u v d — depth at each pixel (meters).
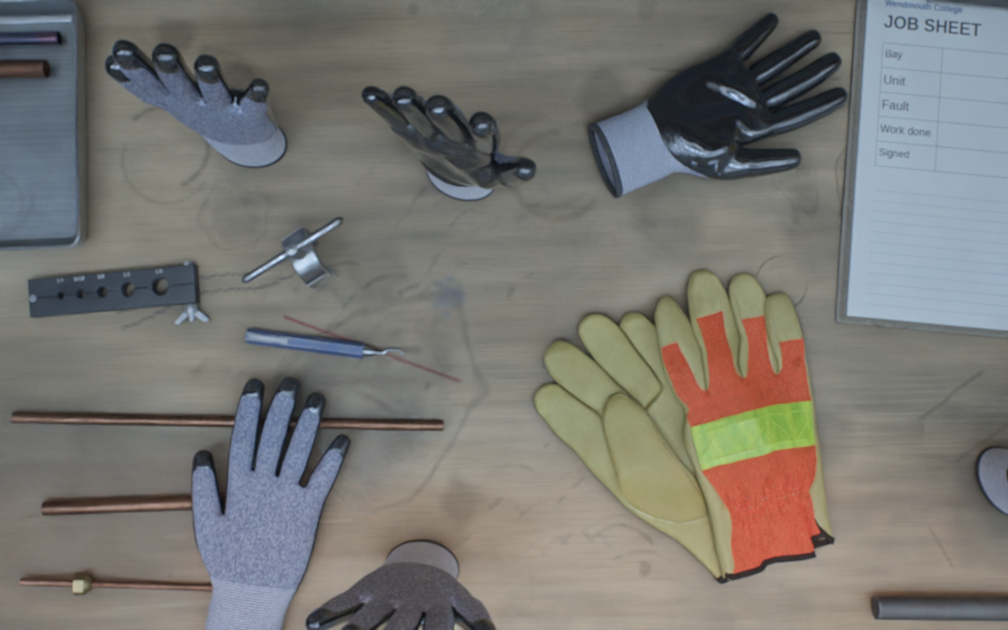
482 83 0.888
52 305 0.865
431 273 0.880
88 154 0.885
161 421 0.864
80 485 0.870
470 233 0.882
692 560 0.868
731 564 0.841
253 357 0.876
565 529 0.869
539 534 0.869
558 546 0.869
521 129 0.886
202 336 0.877
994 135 0.882
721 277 0.880
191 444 0.872
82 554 0.868
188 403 0.874
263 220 0.882
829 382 0.876
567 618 0.866
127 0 0.891
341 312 0.878
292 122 0.886
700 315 0.861
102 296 0.874
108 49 0.889
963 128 0.883
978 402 0.876
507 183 0.750
